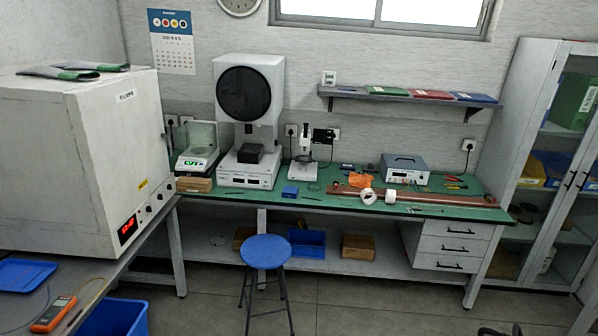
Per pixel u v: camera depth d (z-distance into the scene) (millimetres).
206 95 2368
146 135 1531
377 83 2262
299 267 2307
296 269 2317
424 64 2189
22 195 1259
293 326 2081
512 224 1919
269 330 2044
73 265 1371
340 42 2159
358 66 2219
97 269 1359
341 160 2533
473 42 2113
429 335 2087
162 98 2396
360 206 1957
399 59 2185
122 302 1657
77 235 1332
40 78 1218
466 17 2168
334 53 2191
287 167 2386
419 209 1947
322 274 2518
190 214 2839
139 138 1473
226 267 2518
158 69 2303
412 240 2181
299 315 2161
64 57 1731
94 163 1188
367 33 2188
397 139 2432
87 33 1883
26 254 1411
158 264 2499
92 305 1206
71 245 1357
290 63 2236
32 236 1348
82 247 1359
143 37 2216
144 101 1489
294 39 2167
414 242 2136
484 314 2270
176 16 2145
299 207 1951
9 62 1431
